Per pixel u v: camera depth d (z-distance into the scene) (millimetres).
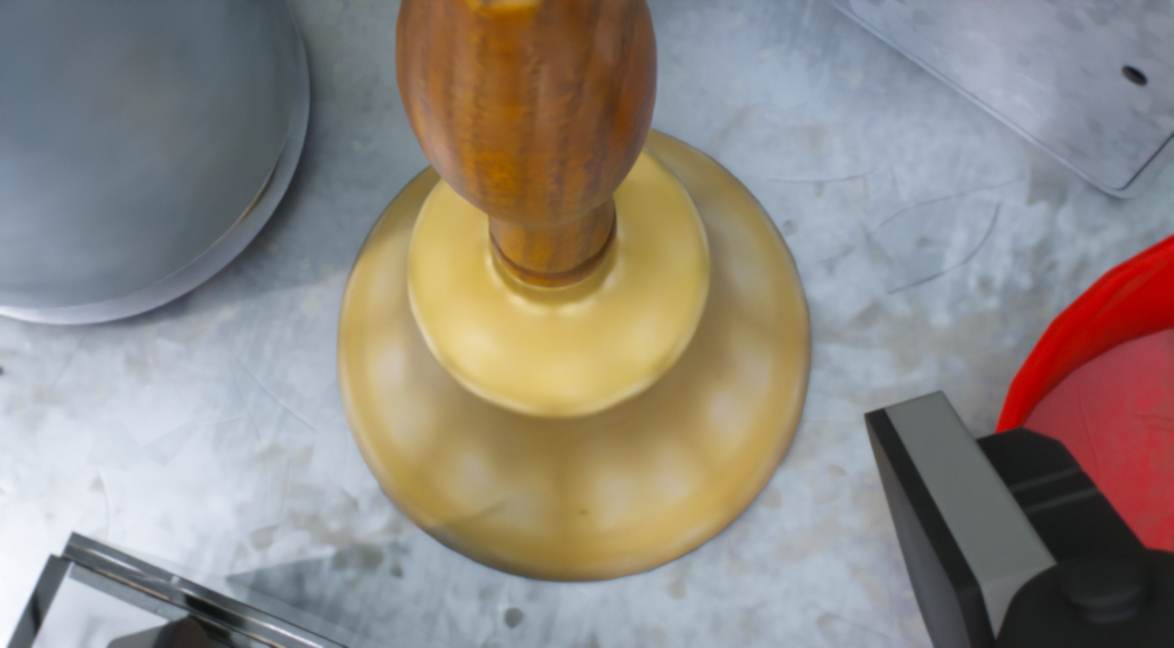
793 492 280
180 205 254
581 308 227
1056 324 238
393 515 282
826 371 285
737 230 278
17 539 284
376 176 297
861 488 280
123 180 235
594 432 243
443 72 145
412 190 288
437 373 245
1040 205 290
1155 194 290
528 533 270
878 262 289
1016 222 290
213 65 237
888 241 290
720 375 260
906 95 296
